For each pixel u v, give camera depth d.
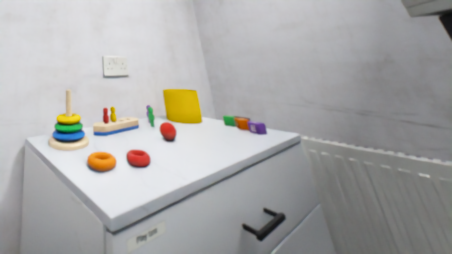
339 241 0.734
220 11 1.256
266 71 1.032
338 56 0.842
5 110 0.672
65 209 0.402
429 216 0.608
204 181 0.403
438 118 0.653
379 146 0.736
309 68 0.907
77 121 0.603
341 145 0.760
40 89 0.746
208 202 0.396
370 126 0.757
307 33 0.927
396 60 0.729
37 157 0.557
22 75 0.728
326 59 0.869
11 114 0.677
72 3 0.920
